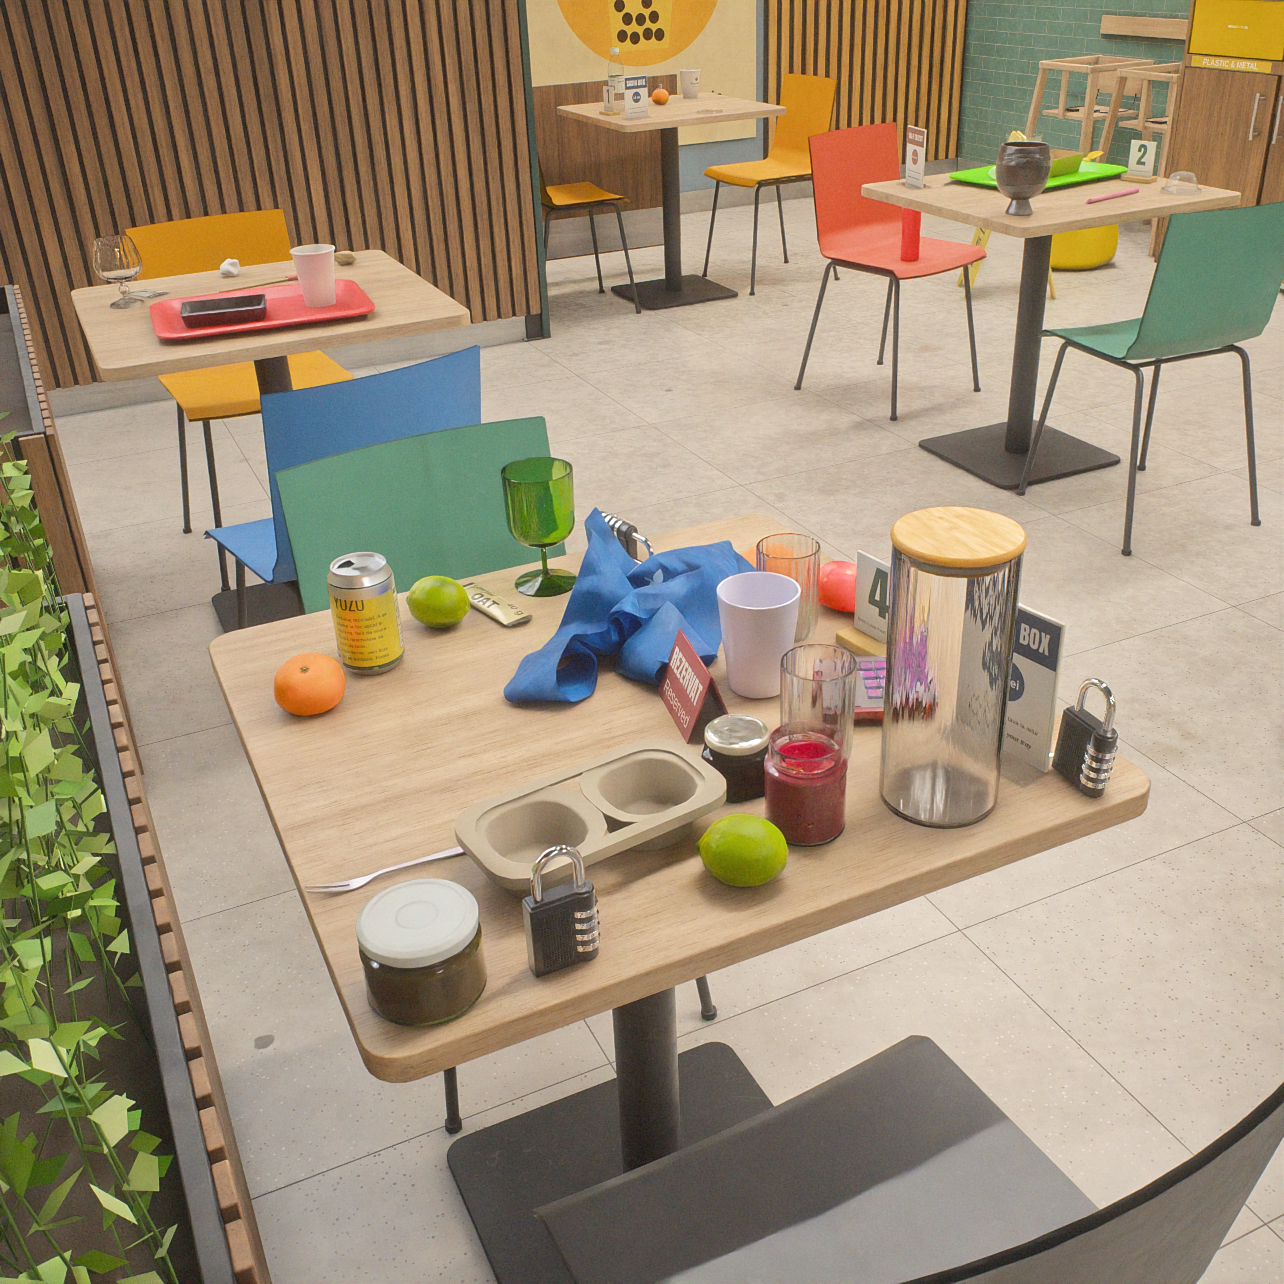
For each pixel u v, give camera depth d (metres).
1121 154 6.624
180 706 2.791
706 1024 1.933
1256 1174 0.868
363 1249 1.626
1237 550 3.249
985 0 7.238
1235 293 3.058
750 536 1.635
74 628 1.532
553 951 0.961
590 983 0.959
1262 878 2.169
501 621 1.448
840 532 3.436
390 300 2.740
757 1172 1.162
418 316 2.619
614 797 1.133
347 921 1.030
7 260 4.254
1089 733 1.114
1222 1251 1.578
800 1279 1.070
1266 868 2.191
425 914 0.931
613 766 1.128
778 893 1.039
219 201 4.432
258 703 1.327
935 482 3.707
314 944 2.119
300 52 4.345
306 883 1.073
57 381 4.469
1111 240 5.679
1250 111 5.197
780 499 3.644
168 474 4.000
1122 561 3.221
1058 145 7.000
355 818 1.149
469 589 1.512
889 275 4.039
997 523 1.033
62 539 2.229
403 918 0.929
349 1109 1.820
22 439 2.138
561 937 0.959
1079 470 3.711
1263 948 2.026
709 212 7.177
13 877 1.038
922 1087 1.229
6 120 4.077
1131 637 2.890
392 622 1.349
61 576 2.254
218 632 3.081
